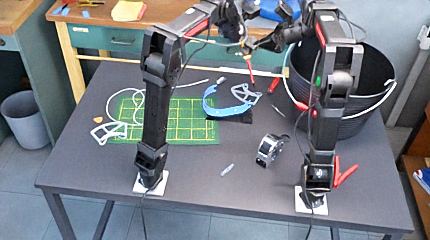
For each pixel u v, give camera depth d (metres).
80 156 1.235
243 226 2.007
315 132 1.014
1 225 1.968
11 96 2.273
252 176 1.199
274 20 1.751
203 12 0.989
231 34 1.162
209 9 1.001
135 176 1.185
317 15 1.033
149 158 1.077
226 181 1.182
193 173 1.200
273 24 1.735
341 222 1.097
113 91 1.468
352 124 1.245
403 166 2.163
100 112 1.383
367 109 1.196
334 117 0.966
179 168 1.213
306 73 1.435
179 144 1.285
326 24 0.987
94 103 1.416
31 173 2.208
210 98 1.453
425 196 2.006
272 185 1.177
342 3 2.061
